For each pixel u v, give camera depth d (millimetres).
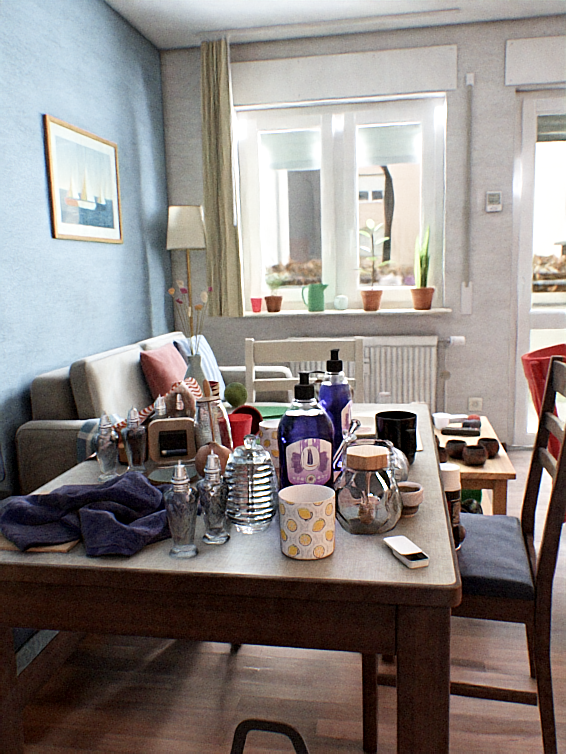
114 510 1047
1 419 2478
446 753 898
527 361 2384
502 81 3789
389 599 863
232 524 1077
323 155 4099
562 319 4012
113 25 3430
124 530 977
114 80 3442
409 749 906
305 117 4081
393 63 3862
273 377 3731
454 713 1731
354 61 3896
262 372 3751
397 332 4111
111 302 3408
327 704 1780
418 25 3786
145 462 1444
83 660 2015
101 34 3294
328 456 1071
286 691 1840
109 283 3385
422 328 4082
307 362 4101
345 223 4140
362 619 897
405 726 902
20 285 2601
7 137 2515
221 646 2069
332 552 960
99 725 1722
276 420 1435
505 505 2388
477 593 1466
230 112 3814
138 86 3753
